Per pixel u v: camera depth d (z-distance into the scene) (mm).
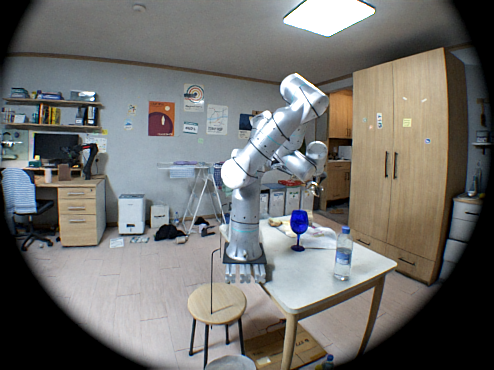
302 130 922
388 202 2036
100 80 2787
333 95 3936
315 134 4205
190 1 1580
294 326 693
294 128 785
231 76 3519
